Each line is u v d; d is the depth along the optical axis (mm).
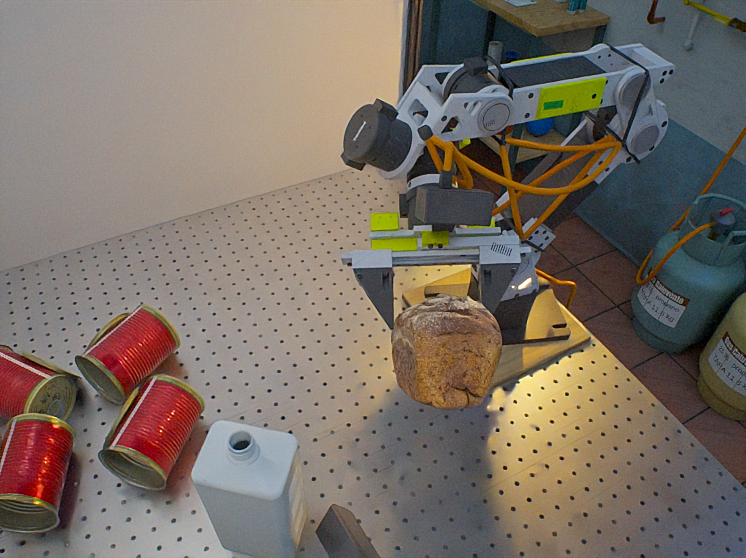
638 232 2337
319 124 1125
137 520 690
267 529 593
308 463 754
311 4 963
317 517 702
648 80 651
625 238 2412
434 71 636
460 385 522
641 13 1994
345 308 951
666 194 2154
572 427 799
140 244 1051
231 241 1062
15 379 730
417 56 1108
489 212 560
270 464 555
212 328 914
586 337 903
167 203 1073
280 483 547
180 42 899
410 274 1011
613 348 2074
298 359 875
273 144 1104
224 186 1110
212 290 973
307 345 894
